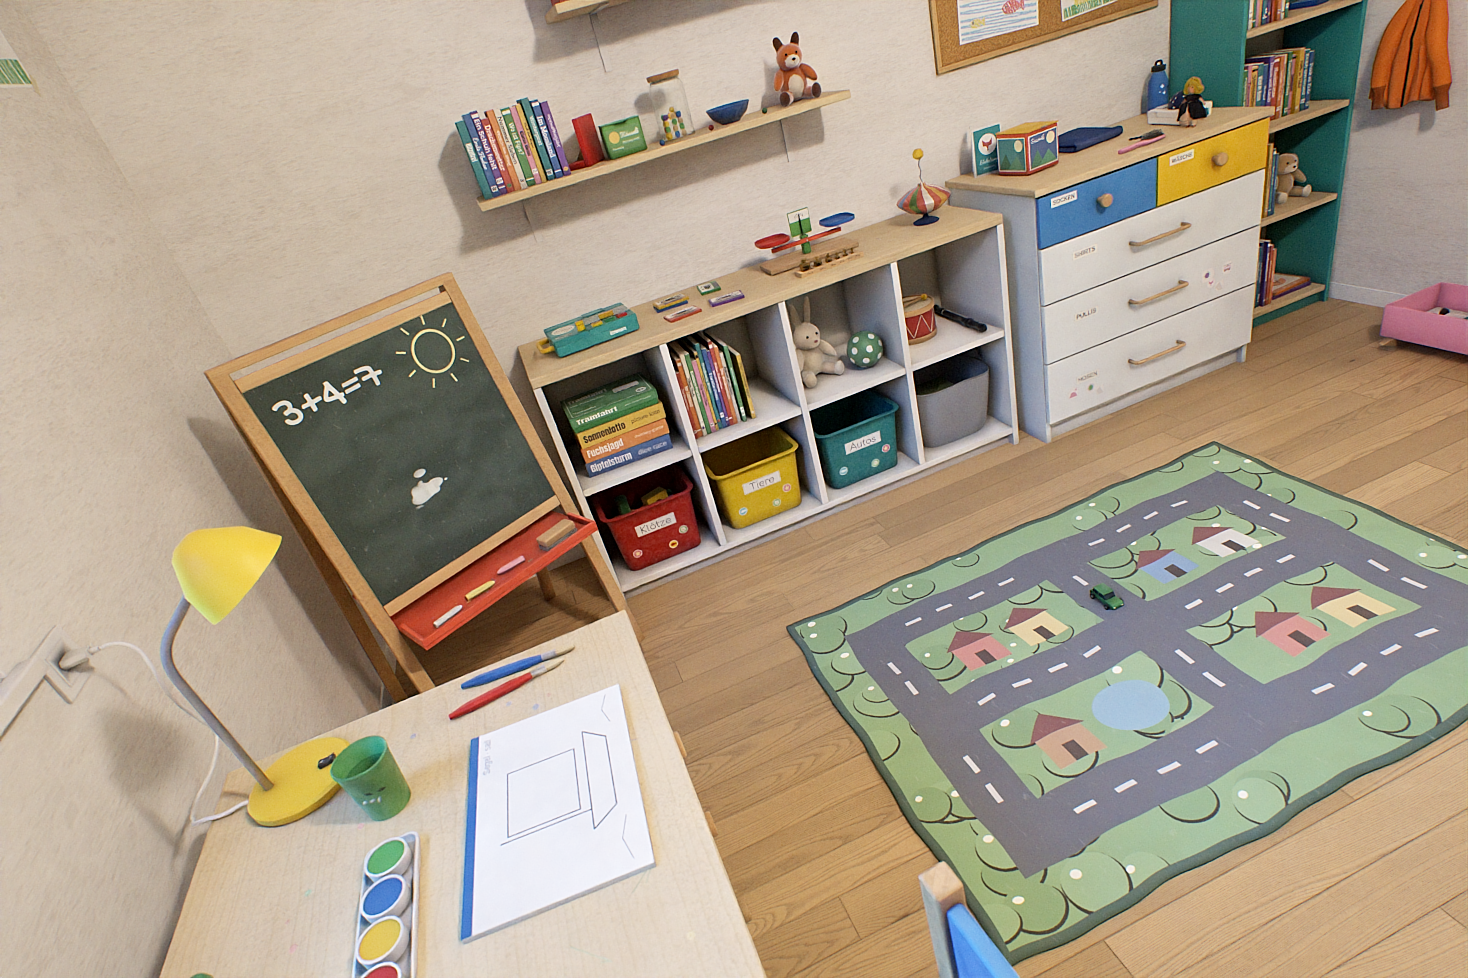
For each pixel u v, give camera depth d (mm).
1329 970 1217
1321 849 1371
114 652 1248
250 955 862
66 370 1419
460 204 2261
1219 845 1413
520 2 2111
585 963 759
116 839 1098
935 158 2667
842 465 2623
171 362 1842
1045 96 2703
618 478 2337
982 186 2509
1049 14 2578
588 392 2442
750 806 1744
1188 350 2737
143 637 1335
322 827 1002
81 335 1512
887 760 1749
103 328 1602
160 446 1641
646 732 1004
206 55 1947
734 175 2476
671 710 2063
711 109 2299
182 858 1215
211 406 1964
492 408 2032
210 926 910
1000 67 2610
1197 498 2263
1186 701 1691
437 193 2231
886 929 1439
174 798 1251
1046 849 1489
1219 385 2774
